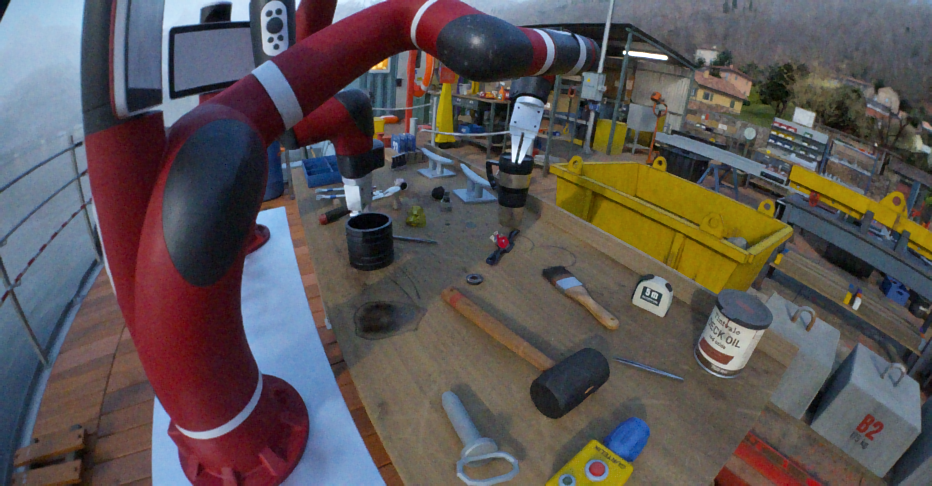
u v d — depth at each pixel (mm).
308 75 354
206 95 475
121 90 77
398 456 359
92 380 720
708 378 554
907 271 1688
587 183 1942
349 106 553
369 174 685
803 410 1342
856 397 1148
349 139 594
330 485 312
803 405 1341
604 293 742
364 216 704
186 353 195
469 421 395
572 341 595
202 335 205
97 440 543
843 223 2027
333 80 392
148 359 177
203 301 199
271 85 323
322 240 756
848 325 2376
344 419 395
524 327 609
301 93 359
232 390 253
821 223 2143
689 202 2436
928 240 1534
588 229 930
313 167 1176
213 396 229
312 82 364
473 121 6052
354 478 329
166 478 218
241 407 267
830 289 2221
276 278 615
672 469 397
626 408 482
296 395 393
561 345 582
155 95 163
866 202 1850
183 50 370
